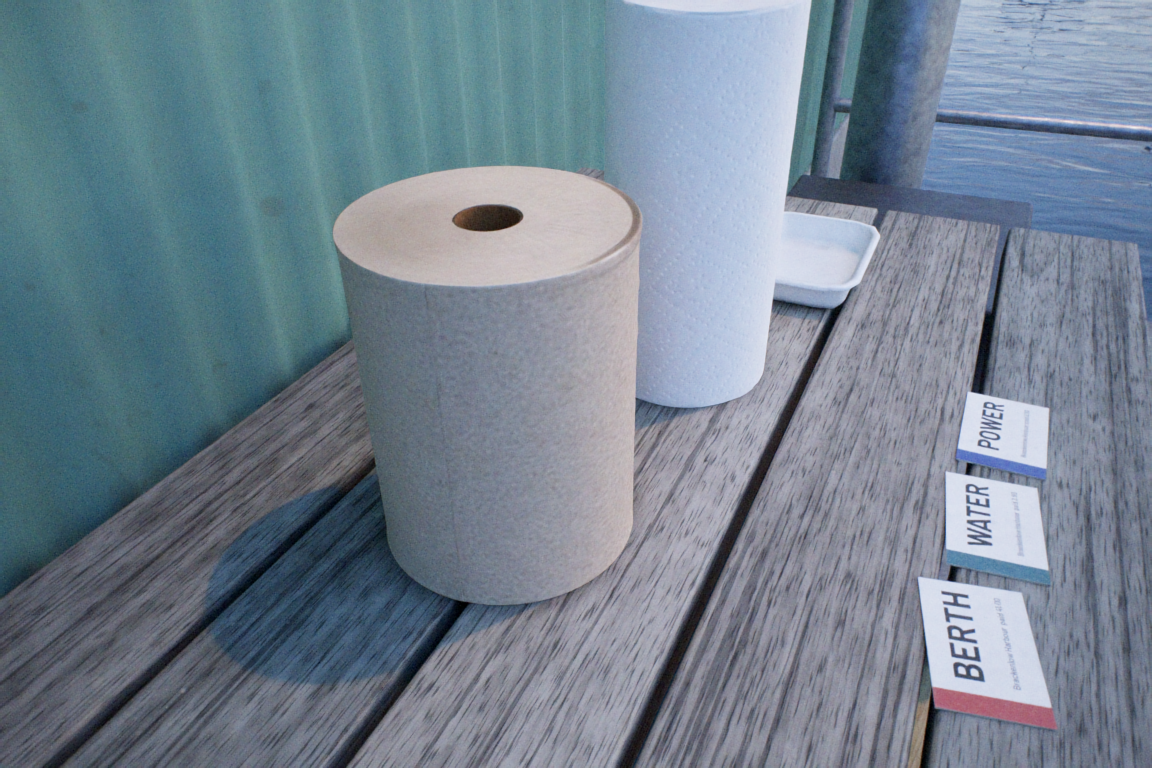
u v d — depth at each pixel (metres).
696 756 0.420
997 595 0.501
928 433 0.632
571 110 1.119
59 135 0.515
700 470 0.600
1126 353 0.718
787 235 0.907
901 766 0.416
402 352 0.420
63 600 0.512
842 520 0.556
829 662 0.465
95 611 0.504
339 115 0.720
